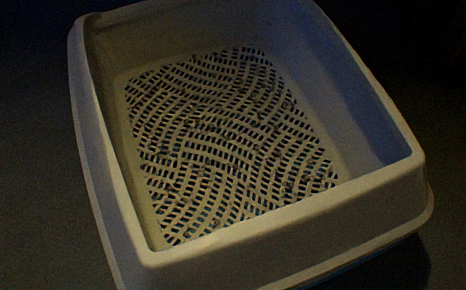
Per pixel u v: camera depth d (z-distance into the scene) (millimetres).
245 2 649
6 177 620
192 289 338
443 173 615
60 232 570
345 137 547
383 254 548
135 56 645
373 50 759
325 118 584
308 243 352
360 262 443
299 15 588
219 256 322
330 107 569
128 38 619
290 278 374
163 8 605
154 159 566
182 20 634
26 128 670
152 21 616
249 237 320
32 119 680
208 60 670
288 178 600
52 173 623
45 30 800
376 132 487
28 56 761
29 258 551
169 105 619
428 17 666
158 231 509
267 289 370
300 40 604
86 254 553
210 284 341
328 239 361
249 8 659
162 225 562
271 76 649
